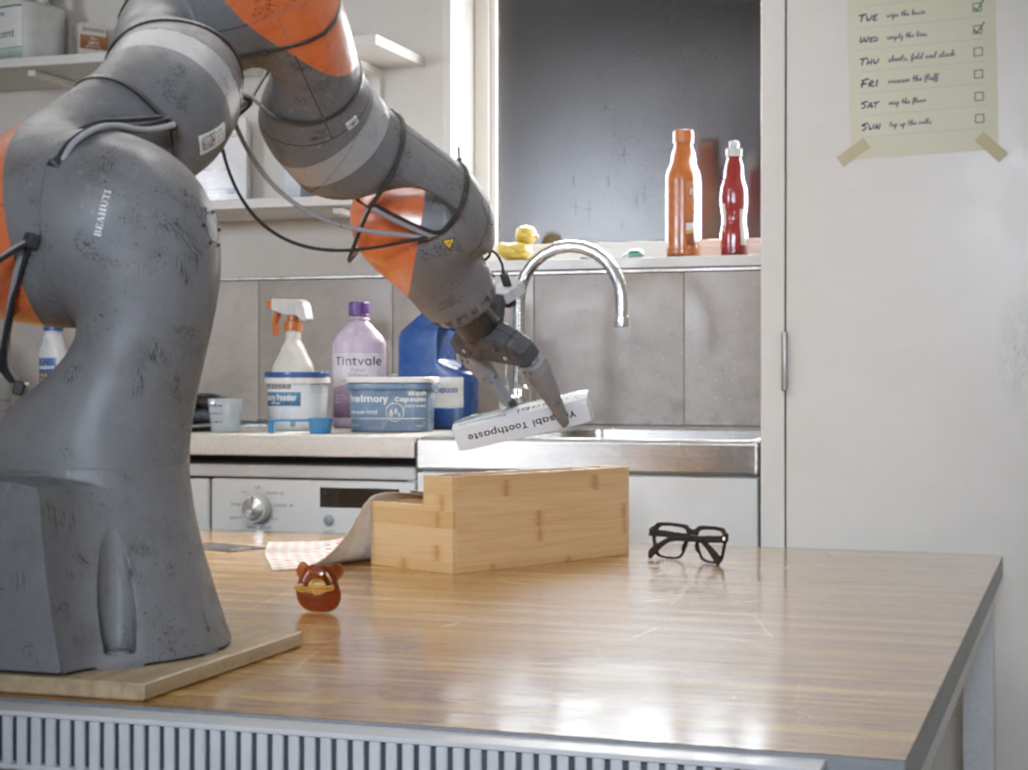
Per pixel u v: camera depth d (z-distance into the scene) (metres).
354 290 3.461
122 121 1.464
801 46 2.534
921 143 2.479
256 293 3.531
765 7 2.546
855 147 2.508
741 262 3.204
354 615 1.744
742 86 3.368
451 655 1.497
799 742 1.145
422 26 3.420
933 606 1.811
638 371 3.272
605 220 3.459
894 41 2.490
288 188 3.346
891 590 1.943
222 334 3.557
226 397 3.555
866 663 1.456
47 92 3.699
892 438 2.495
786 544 2.547
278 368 3.185
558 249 3.005
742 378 3.207
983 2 2.450
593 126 3.466
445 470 2.739
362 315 3.151
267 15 1.715
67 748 1.261
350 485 2.803
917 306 2.482
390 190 1.941
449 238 1.995
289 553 2.333
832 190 2.520
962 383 2.463
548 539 2.217
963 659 1.600
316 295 3.488
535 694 1.315
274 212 3.357
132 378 1.387
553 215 3.494
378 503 2.199
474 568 2.124
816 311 2.529
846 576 2.075
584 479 2.265
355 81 1.837
